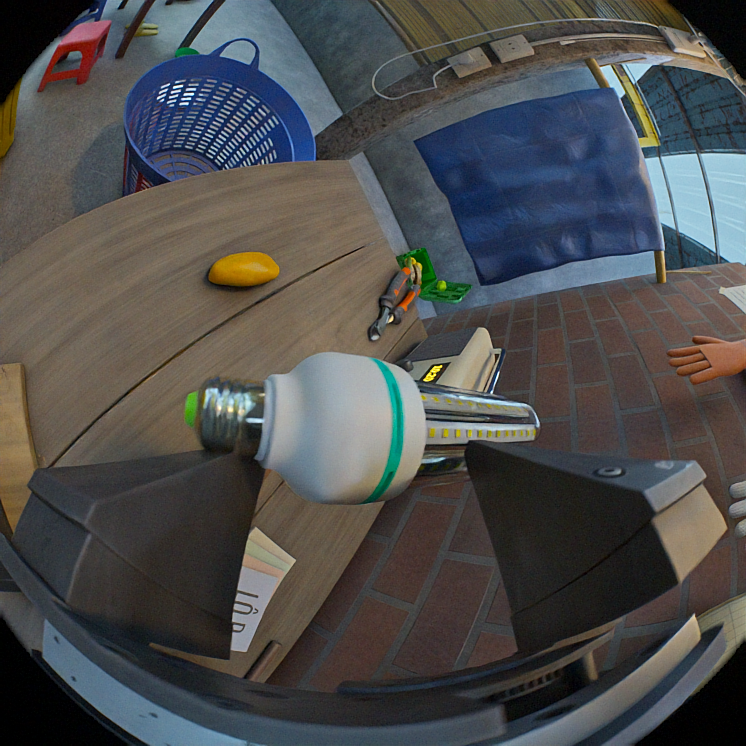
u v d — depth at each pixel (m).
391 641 0.253
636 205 0.541
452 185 0.819
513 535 0.071
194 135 0.860
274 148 0.890
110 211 0.169
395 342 0.540
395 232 2.176
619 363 0.488
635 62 0.252
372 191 1.993
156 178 0.442
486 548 0.332
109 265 0.176
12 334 0.087
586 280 1.747
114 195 0.611
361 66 1.483
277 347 0.334
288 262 0.361
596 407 0.438
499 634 0.211
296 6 1.107
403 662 0.219
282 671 0.227
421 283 2.202
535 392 0.564
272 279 0.314
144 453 0.192
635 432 0.343
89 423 0.153
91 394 0.158
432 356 0.461
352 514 0.393
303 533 0.319
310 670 0.228
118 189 0.620
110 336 0.178
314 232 0.405
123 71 0.405
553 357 0.632
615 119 0.425
